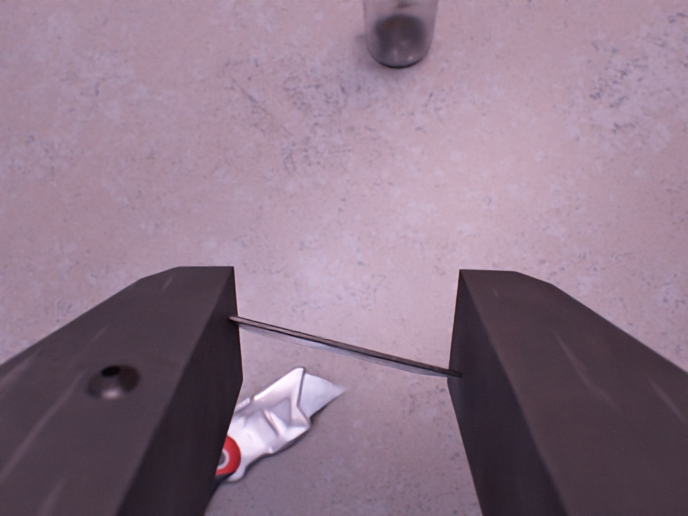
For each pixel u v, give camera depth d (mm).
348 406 268
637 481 51
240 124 297
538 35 293
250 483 265
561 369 67
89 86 308
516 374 66
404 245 279
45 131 305
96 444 54
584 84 287
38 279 291
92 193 297
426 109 291
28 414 58
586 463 53
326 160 290
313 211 286
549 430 57
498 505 68
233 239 287
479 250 276
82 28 315
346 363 271
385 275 277
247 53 304
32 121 307
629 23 290
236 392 98
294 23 305
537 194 279
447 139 287
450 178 283
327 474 263
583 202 276
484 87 290
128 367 64
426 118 290
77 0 318
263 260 283
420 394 266
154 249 289
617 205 275
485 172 283
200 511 74
